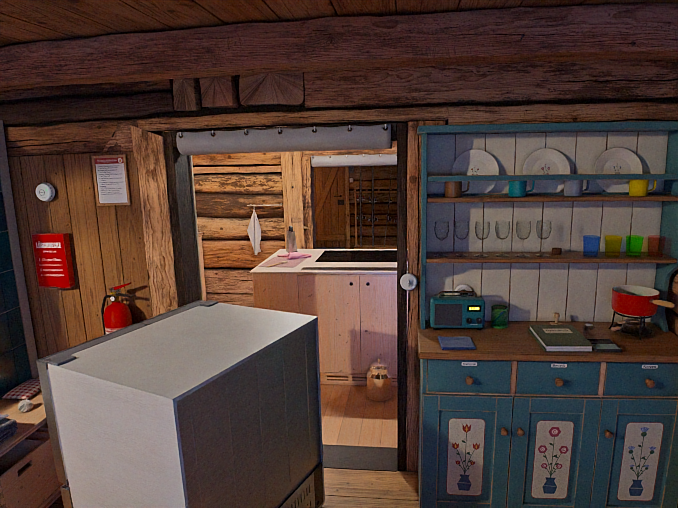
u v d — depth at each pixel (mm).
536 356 2126
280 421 2150
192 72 1779
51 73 1788
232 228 5872
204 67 1715
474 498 2318
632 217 2378
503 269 2509
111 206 2731
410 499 2585
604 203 2381
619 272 2438
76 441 1869
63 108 2660
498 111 2382
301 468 2340
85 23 1593
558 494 2254
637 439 2153
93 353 1951
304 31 1650
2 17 1459
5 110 2698
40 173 2746
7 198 2736
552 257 2319
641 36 1515
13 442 2265
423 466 2308
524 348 2195
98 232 2774
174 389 1629
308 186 5617
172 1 1423
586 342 2158
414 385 2714
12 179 2776
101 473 1833
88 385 1757
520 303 2533
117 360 1877
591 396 2161
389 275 3665
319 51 1656
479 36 1586
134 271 2791
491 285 2533
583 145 2340
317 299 3773
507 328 2453
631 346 2171
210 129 2764
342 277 3714
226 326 2241
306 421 2351
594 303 2485
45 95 2658
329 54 1657
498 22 1568
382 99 2438
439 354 2179
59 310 2909
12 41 1764
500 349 2193
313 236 5774
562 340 2192
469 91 2378
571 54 1592
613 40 1528
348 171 9369
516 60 1672
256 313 2420
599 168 2328
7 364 2737
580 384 2155
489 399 2201
